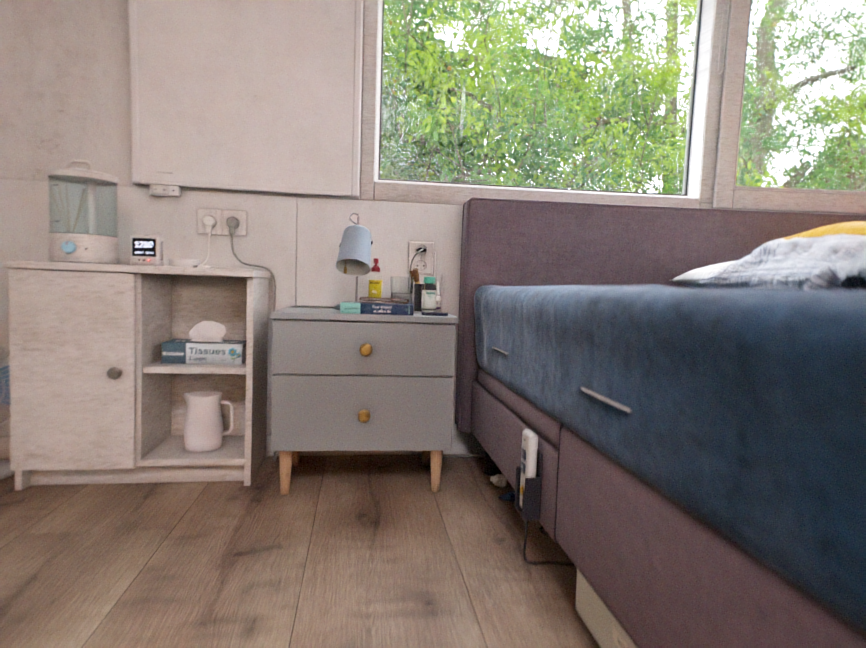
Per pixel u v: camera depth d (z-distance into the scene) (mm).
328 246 1939
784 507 511
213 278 1875
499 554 1295
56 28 1800
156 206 1865
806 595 501
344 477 1769
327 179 1890
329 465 1881
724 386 592
